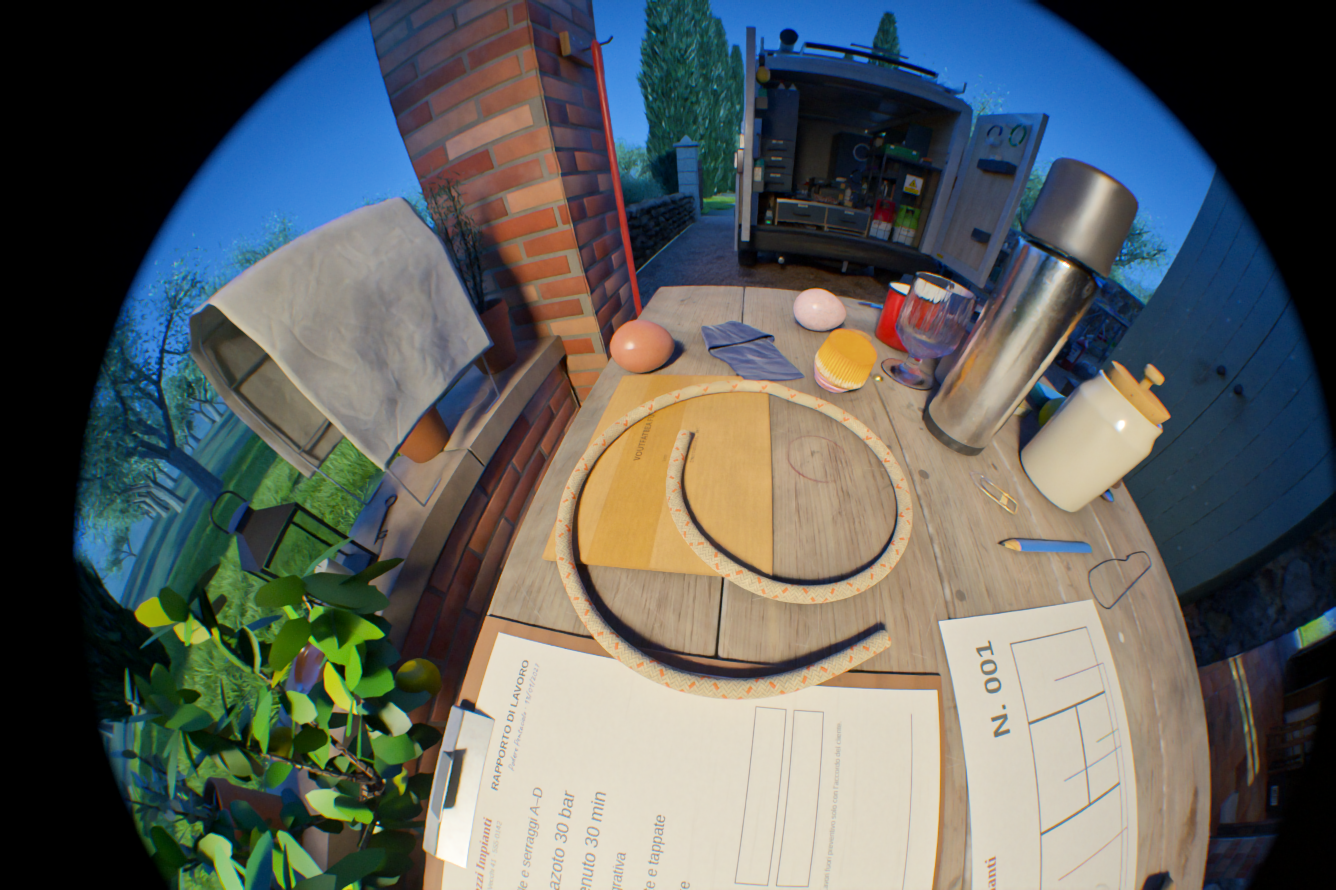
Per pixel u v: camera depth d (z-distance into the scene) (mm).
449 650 580
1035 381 167
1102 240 62
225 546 1146
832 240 1912
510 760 143
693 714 158
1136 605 167
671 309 425
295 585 115
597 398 304
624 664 164
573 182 486
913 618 182
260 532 219
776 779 140
